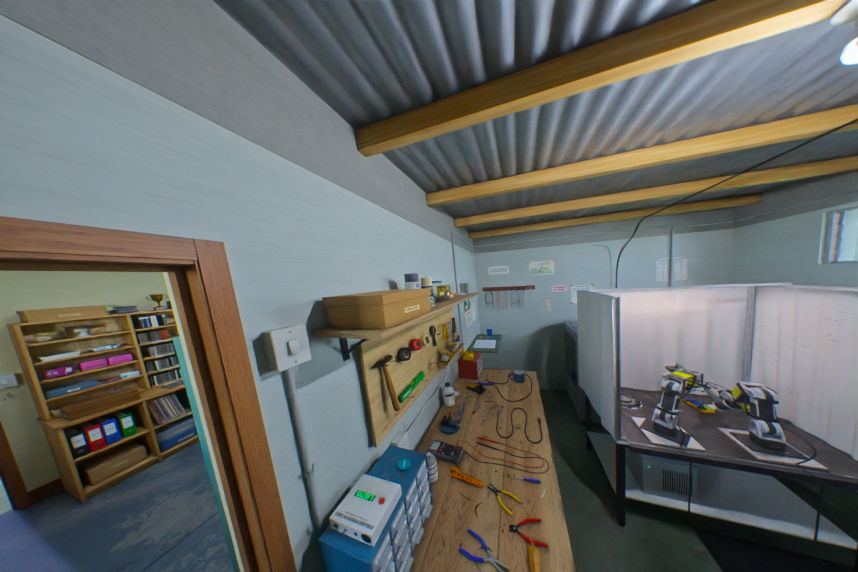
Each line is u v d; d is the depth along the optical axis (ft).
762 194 5.603
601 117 2.557
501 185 3.906
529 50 1.724
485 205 5.413
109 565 3.824
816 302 3.477
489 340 7.723
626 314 5.158
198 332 1.281
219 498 2.466
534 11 1.466
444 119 2.138
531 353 8.821
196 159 1.222
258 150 1.526
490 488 2.579
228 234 1.338
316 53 1.679
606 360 3.844
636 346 5.173
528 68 1.853
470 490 2.585
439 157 3.142
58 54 0.861
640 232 7.097
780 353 3.970
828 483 2.897
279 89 1.687
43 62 0.832
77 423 5.020
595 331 4.273
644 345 5.107
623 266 7.386
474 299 8.613
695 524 3.924
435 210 4.902
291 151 1.750
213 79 1.309
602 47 1.678
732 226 6.376
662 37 1.563
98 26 0.947
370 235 2.653
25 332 5.101
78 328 5.493
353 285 2.328
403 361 3.026
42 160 0.819
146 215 1.044
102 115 0.946
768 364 4.181
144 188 1.043
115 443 5.503
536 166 3.596
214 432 1.325
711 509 3.663
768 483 4.037
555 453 5.655
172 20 1.161
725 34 1.472
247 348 1.396
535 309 8.521
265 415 1.469
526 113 2.391
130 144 1.012
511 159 3.319
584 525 4.009
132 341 6.209
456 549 2.028
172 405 6.467
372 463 2.443
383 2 1.381
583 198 5.206
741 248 6.216
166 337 6.847
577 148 3.122
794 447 3.384
